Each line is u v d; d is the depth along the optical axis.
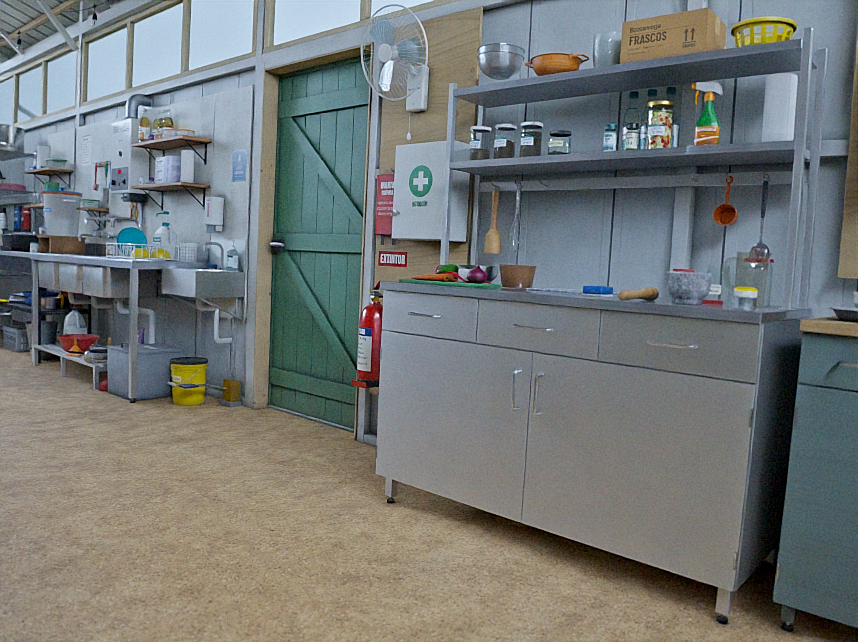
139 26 5.256
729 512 1.837
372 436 3.617
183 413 4.078
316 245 4.005
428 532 2.477
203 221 4.594
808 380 1.777
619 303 2.011
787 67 2.160
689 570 1.913
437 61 3.207
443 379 2.488
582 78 2.453
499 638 1.782
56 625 1.708
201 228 4.613
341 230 3.891
